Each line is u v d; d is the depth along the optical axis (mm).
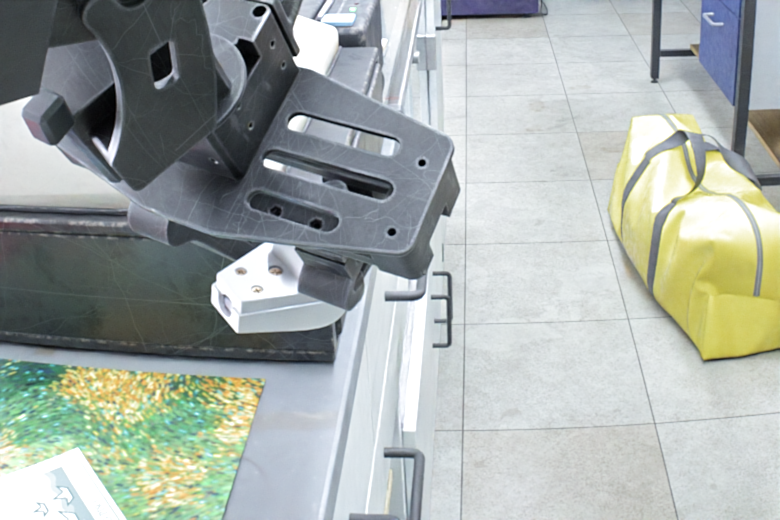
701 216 1993
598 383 1902
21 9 174
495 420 1809
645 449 1678
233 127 278
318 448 490
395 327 906
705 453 1643
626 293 2244
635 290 2254
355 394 595
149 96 227
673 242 2065
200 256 546
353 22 894
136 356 578
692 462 1623
